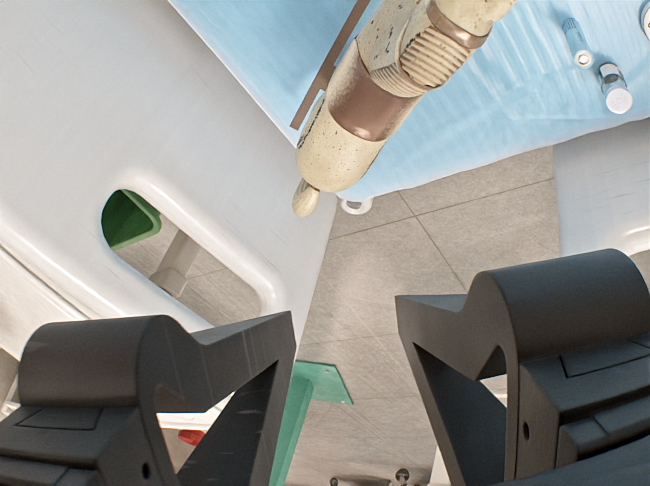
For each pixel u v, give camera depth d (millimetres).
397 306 123
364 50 272
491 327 57
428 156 547
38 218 375
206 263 2066
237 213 565
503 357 60
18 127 369
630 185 439
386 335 2122
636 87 393
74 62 424
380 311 1987
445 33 175
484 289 58
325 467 4263
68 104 414
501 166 1279
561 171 517
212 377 75
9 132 361
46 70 397
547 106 451
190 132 532
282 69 507
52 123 398
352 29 422
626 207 427
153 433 55
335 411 3014
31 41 384
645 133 461
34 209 373
